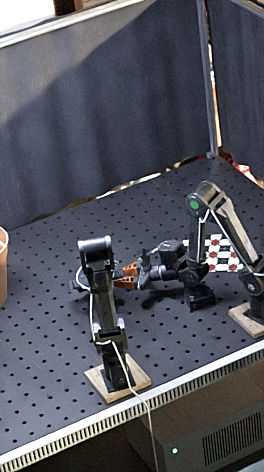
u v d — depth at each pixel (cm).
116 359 320.6
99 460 395.6
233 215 327.0
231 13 378.0
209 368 328.1
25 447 312.7
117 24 381.0
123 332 316.2
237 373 390.1
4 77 372.0
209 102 407.3
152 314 351.1
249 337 336.1
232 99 398.1
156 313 351.2
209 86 404.6
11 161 386.7
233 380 387.6
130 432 394.5
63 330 350.8
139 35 386.3
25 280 374.4
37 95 379.7
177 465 374.7
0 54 367.5
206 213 325.8
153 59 393.8
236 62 388.2
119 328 316.9
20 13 373.8
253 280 330.0
